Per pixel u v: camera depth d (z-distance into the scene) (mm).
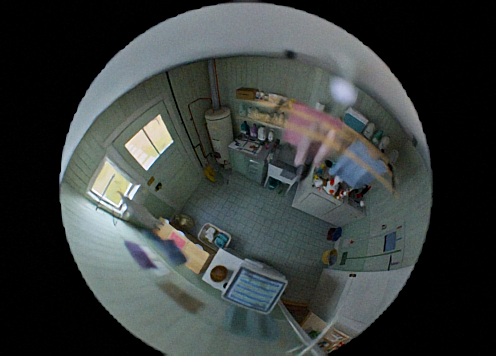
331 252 1778
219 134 1912
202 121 1882
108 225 565
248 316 413
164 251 447
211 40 137
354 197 1461
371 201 1270
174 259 436
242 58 936
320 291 1279
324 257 1723
